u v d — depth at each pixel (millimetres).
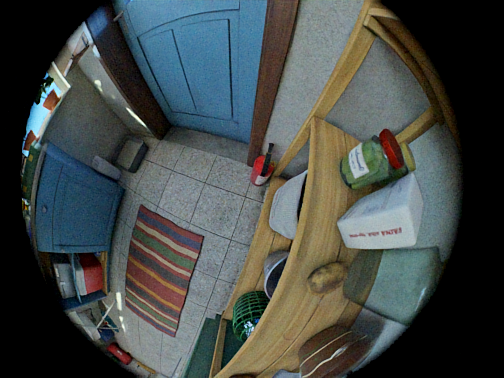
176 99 673
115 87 376
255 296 491
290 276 174
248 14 170
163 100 691
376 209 112
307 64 208
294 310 146
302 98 314
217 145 952
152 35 223
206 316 540
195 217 787
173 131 995
